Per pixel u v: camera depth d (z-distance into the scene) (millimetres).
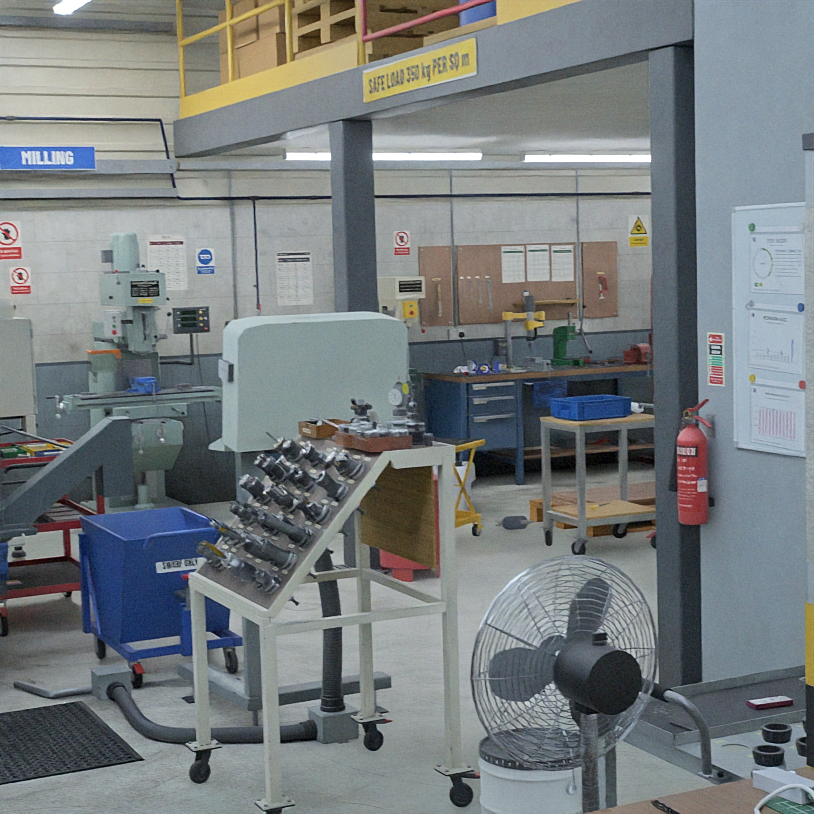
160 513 7647
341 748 5965
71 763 5858
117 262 11072
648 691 3066
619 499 10463
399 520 5487
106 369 11128
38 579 8363
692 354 6323
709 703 3472
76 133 11527
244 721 6355
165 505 11251
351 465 5089
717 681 3576
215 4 11916
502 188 13108
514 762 4492
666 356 6354
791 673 3669
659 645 6541
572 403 9573
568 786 4504
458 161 12910
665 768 5625
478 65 7556
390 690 6742
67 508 8492
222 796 5472
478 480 12936
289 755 5901
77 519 8155
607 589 3034
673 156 6225
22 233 11381
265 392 5927
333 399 6058
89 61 11511
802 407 5613
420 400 12884
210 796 5476
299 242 12321
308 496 5292
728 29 5861
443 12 7925
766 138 5708
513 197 13137
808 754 2855
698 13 6016
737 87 5836
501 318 13132
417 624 7936
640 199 13710
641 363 13019
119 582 6926
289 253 12287
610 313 13599
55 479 7018
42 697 6804
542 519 10853
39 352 11496
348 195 9112
